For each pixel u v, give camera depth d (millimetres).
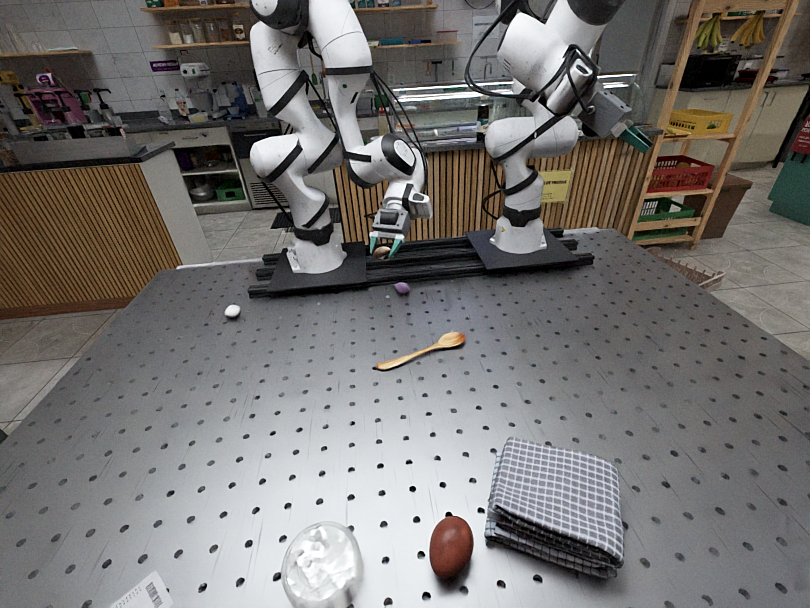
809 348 1955
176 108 4034
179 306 1123
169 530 584
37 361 2173
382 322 1007
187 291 1194
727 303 2315
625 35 4615
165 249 2400
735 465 627
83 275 2437
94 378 879
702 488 598
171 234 2389
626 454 654
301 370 868
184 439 724
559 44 629
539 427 708
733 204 2886
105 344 986
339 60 848
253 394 813
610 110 611
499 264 1166
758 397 741
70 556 560
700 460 638
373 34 3863
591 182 2456
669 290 1068
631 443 671
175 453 699
